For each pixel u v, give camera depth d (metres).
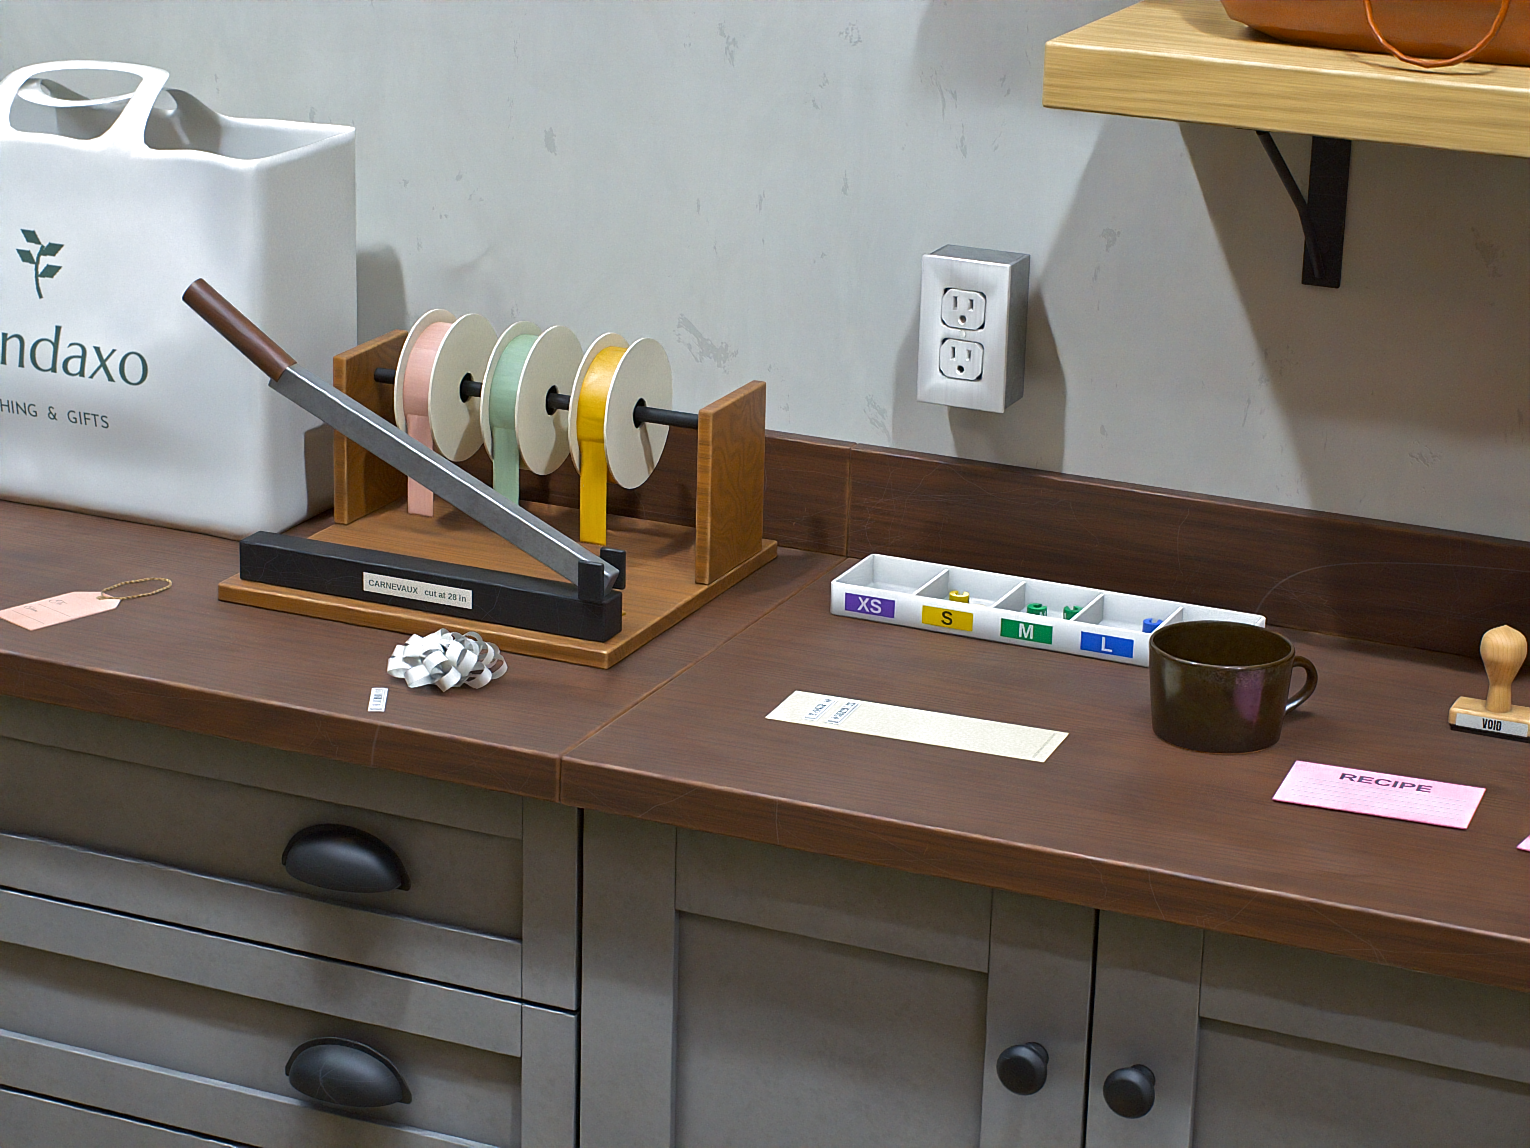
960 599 2.705
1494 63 2.383
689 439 2.864
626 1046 2.489
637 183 2.843
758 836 2.361
